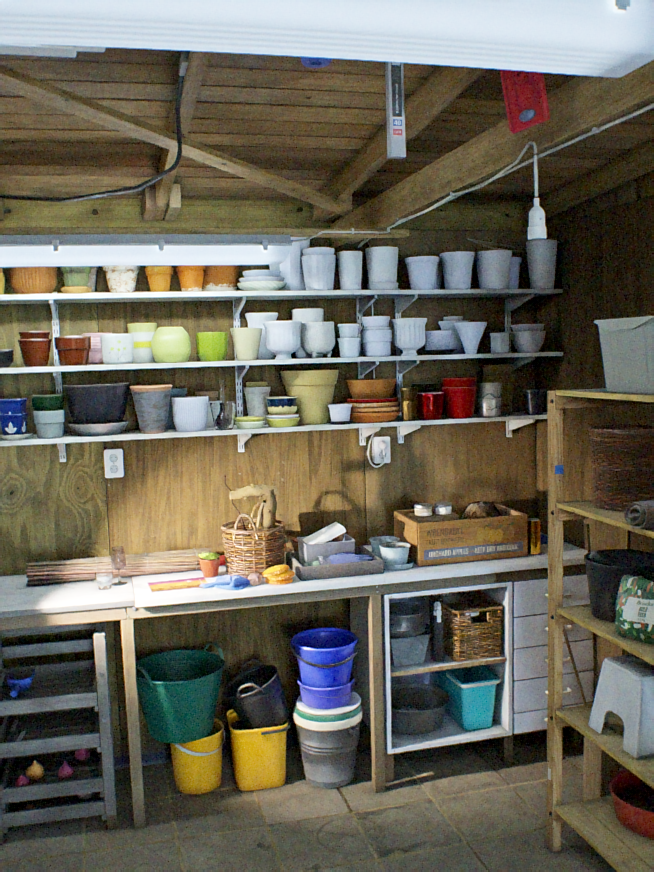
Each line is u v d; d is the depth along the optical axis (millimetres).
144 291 3825
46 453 3777
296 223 3964
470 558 3770
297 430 3739
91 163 3231
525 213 4229
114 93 2548
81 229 3087
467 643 3753
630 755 2729
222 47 990
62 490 3806
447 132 3067
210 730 3703
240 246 3195
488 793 3632
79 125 2804
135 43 966
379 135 2986
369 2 926
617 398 2646
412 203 2944
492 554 3795
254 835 3361
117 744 3955
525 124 1814
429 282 3835
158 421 3585
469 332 3881
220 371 3937
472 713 3817
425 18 948
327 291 3722
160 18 898
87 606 3299
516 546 3820
